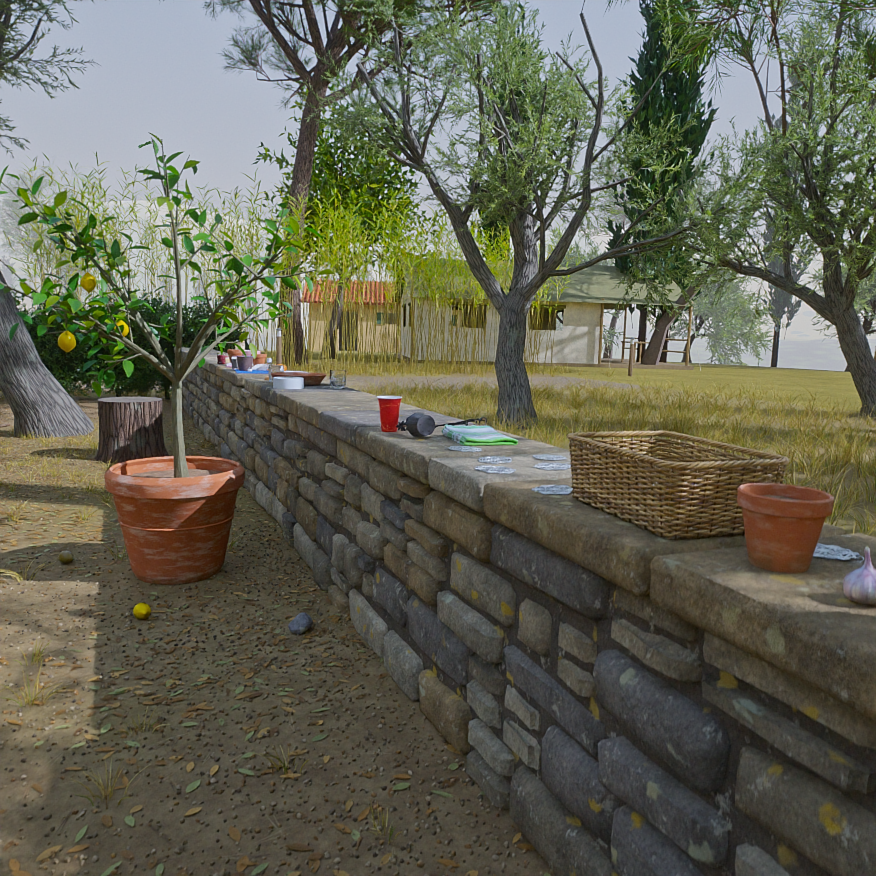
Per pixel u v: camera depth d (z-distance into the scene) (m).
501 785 1.673
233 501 3.162
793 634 0.889
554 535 1.373
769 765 0.976
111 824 1.586
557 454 2.049
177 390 3.102
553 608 1.482
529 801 1.513
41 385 6.702
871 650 0.807
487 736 1.731
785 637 0.902
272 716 2.039
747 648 0.962
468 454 2.013
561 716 1.444
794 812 0.923
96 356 9.928
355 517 2.654
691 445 1.489
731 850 1.062
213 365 6.088
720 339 37.114
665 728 1.119
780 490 1.142
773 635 0.920
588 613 1.327
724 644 1.015
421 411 3.029
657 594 1.117
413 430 2.264
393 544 2.328
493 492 1.599
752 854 1.004
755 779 0.986
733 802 1.056
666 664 1.125
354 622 2.674
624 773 1.223
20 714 2.018
